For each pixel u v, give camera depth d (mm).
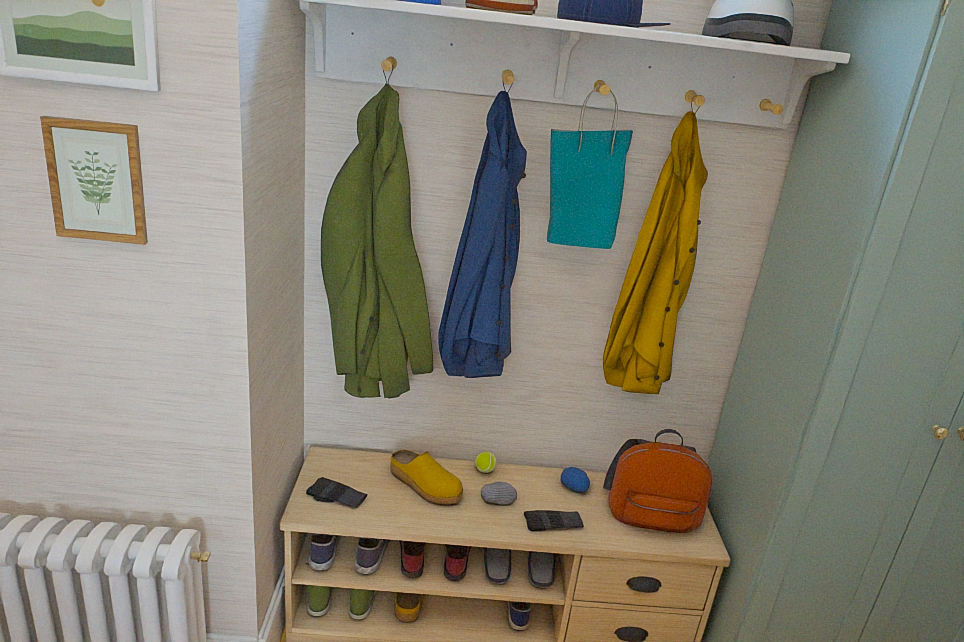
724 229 2046
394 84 1867
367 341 2058
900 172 1465
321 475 2172
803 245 1816
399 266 1983
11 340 1586
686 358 2210
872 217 1523
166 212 1470
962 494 1797
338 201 1914
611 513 2152
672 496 2057
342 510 2037
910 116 1431
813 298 1738
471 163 1970
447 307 2060
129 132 1389
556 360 2212
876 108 1539
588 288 2117
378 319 2049
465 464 2302
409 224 1933
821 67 1694
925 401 1689
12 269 1519
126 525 1790
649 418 2295
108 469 1723
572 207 1912
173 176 1441
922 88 1400
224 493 1751
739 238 2056
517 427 2308
